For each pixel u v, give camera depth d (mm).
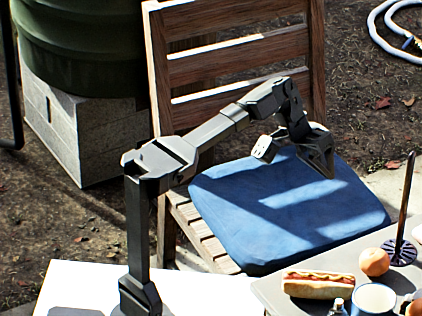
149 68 2758
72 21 3215
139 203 2126
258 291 2438
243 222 2737
